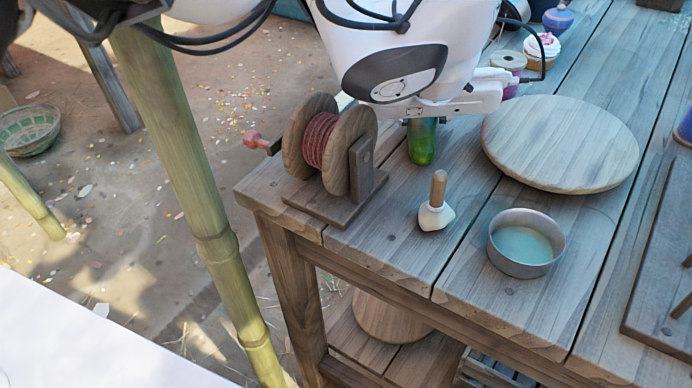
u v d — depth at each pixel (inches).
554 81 31.78
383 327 41.80
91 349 23.66
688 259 20.10
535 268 20.45
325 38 18.45
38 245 67.36
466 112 25.74
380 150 27.91
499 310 20.38
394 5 16.29
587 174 23.37
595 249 22.22
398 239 23.36
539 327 19.72
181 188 22.01
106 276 62.87
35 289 26.38
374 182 25.33
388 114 25.65
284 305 35.59
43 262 65.17
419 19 16.35
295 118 21.59
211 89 92.09
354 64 17.22
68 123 87.53
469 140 28.09
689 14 37.20
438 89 21.11
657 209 23.31
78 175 77.23
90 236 67.91
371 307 43.22
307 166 24.19
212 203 23.41
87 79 97.95
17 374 22.96
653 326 18.65
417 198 25.14
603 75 31.94
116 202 72.34
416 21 16.39
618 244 22.36
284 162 22.64
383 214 24.52
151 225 68.63
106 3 11.20
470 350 35.54
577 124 26.04
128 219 69.71
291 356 53.71
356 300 43.81
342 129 20.75
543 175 23.49
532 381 38.85
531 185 23.72
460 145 27.83
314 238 24.85
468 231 23.56
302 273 31.88
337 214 23.94
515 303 20.56
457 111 25.57
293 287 32.14
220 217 24.41
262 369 37.43
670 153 26.39
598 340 19.18
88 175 77.07
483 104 24.88
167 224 68.56
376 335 41.38
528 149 24.86
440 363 40.91
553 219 23.61
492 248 21.36
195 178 21.72
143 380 22.40
